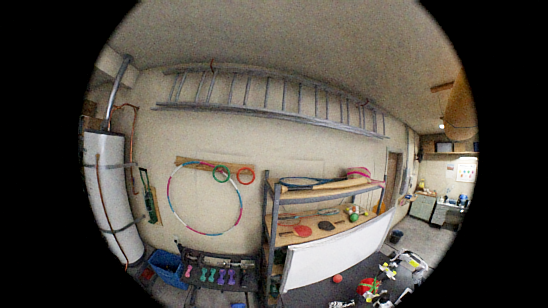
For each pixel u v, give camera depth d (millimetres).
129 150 640
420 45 246
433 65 289
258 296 640
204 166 867
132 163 607
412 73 536
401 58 470
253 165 967
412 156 1921
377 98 1225
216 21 453
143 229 594
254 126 998
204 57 811
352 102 1291
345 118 1243
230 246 884
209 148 901
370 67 743
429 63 308
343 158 1214
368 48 551
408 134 1761
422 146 1947
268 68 1044
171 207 729
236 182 945
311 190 717
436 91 471
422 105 882
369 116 1372
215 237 856
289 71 1085
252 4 367
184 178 828
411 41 276
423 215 1362
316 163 1126
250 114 895
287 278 465
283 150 1051
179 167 783
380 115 1461
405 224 1595
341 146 1211
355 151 1267
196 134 874
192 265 613
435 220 852
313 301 343
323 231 711
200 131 884
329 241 536
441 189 1150
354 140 1268
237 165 936
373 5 213
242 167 891
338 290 403
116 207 297
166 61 702
